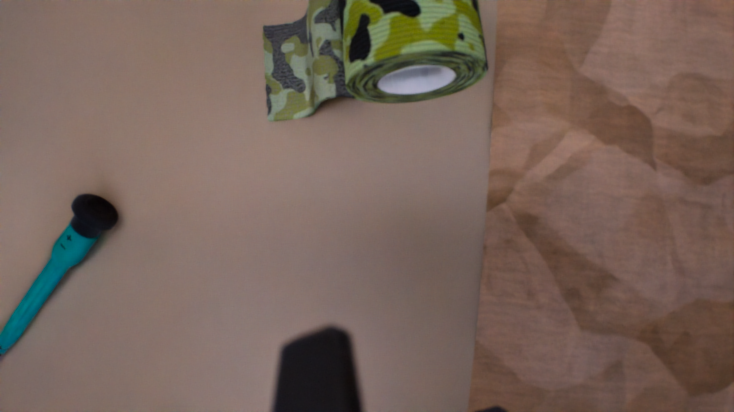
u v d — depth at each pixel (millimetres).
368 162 185
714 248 155
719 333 153
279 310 189
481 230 175
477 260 174
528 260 169
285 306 189
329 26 166
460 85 164
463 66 143
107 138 210
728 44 157
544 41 172
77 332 209
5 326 207
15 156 223
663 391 156
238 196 195
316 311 186
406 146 182
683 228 158
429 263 178
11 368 218
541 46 172
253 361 190
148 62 208
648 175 162
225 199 196
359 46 137
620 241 163
